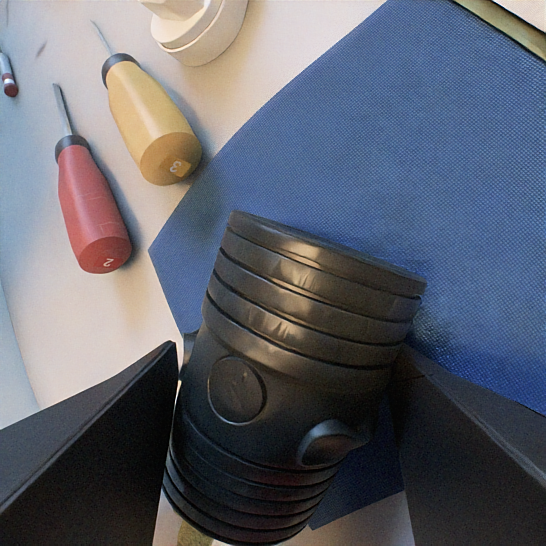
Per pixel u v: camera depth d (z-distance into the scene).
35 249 0.236
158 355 0.087
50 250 0.222
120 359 0.176
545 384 0.082
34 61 0.268
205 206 0.145
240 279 0.071
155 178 0.133
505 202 0.089
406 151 0.105
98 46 0.204
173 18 0.129
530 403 0.084
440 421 0.062
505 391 0.088
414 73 0.102
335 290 0.063
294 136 0.124
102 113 0.193
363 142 0.112
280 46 0.129
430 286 0.101
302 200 0.123
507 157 0.089
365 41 0.110
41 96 0.250
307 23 0.123
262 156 0.131
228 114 0.142
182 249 0.151
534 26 0.080
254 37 0.136
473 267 0.094
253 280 0.069
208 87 0.148
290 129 0.125
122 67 0.153
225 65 0.144
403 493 0.102
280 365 0.067
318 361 0.066
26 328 0.246
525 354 0.085
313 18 0.122
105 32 0.201
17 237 0.259
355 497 0.109
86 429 0.051
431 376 0.070
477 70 0.092
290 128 0.125
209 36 0.133
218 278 0.080
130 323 0.172
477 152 0.093
